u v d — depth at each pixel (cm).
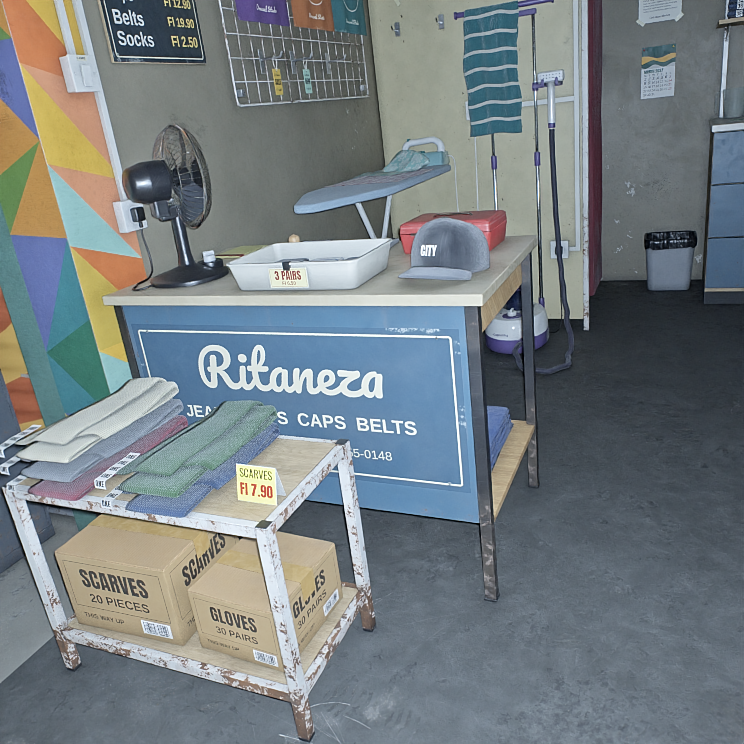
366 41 325.7
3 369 215.3
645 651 145.8
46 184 167.7
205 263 184.3
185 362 176.8
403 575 179.1
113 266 186.0
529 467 209.5
